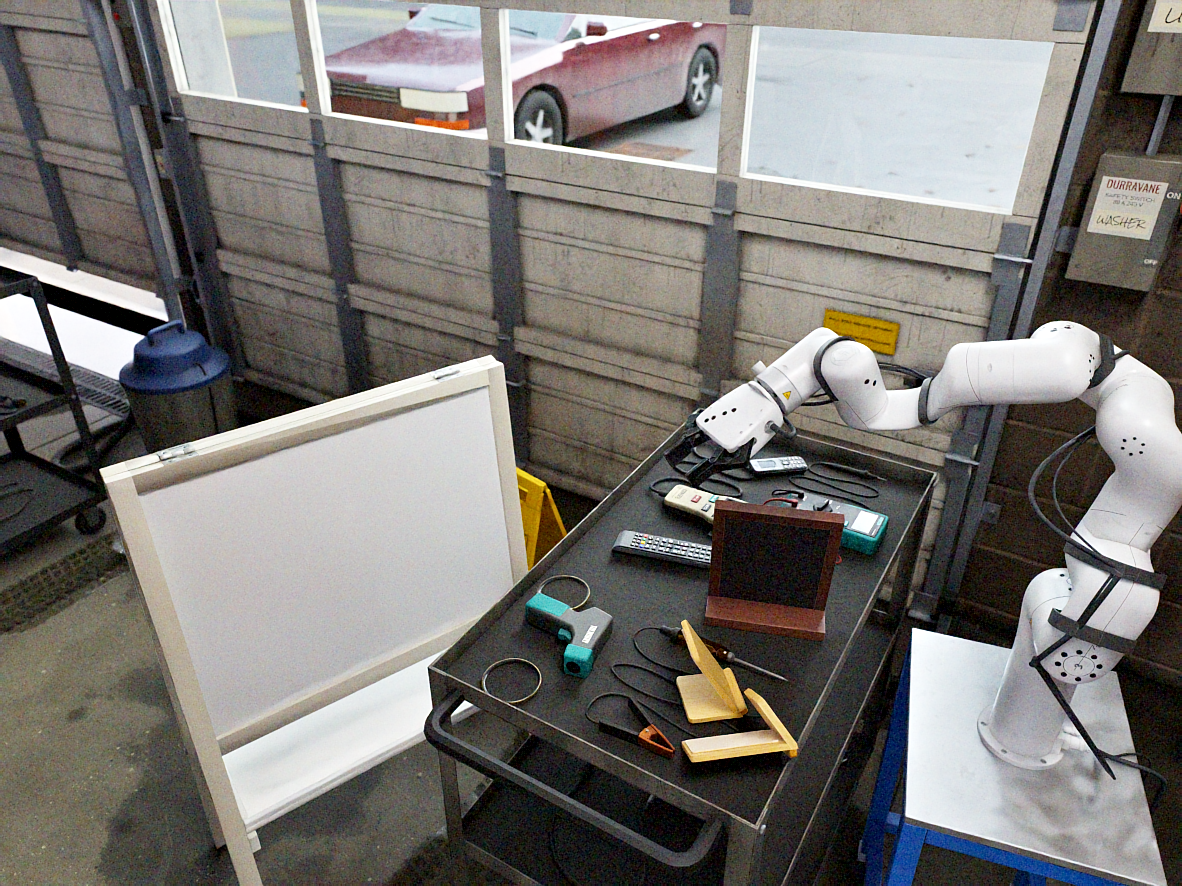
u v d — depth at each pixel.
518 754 1.616
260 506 1.461
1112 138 1.982
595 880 1.434
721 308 2.591
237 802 1.669
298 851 2.032
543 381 3.124
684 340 2.744
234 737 1.553
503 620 1.412
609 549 1.568
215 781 1.558
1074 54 1.894
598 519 1.643
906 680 1.664
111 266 4.226
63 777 2.208
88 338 4.413
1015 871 1.997
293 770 1.745
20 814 2.121
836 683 1.795
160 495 1.362
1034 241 2.145
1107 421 1.122
